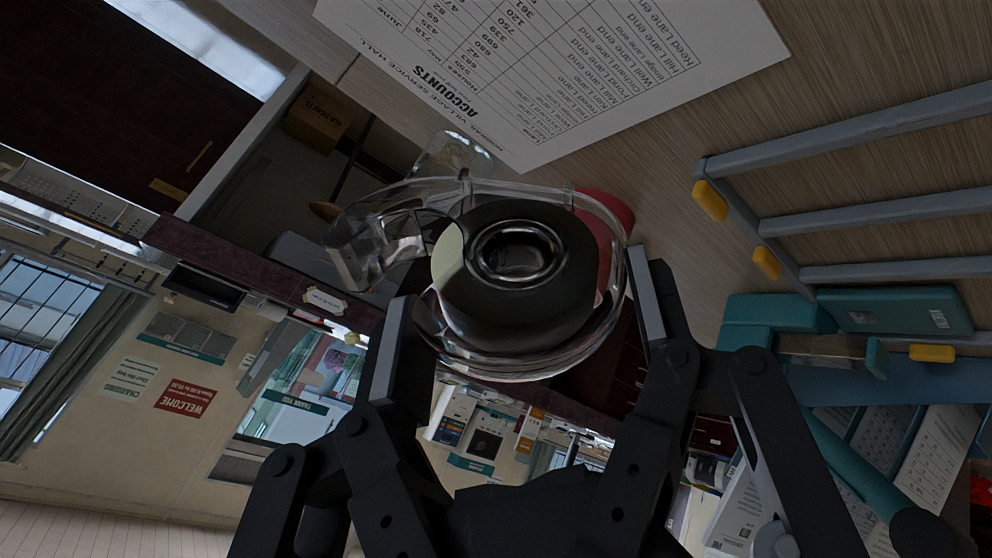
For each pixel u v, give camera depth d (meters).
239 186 1.945
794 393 0.632
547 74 0.336
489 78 0.361
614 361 2.708
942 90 0.253
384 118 0.473
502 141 0.434
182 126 1.859
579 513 0.100
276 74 1.963
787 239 0.431
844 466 0.411
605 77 0.321
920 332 0.470
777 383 0.111
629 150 0.389
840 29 0.242
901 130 0.263
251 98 2.021
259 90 2.138
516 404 2.530
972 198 0.297
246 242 1.975
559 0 0.278
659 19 0.267
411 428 0.135
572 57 0.314
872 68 0.255
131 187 1.748
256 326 5.202
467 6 0.304
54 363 4.090
